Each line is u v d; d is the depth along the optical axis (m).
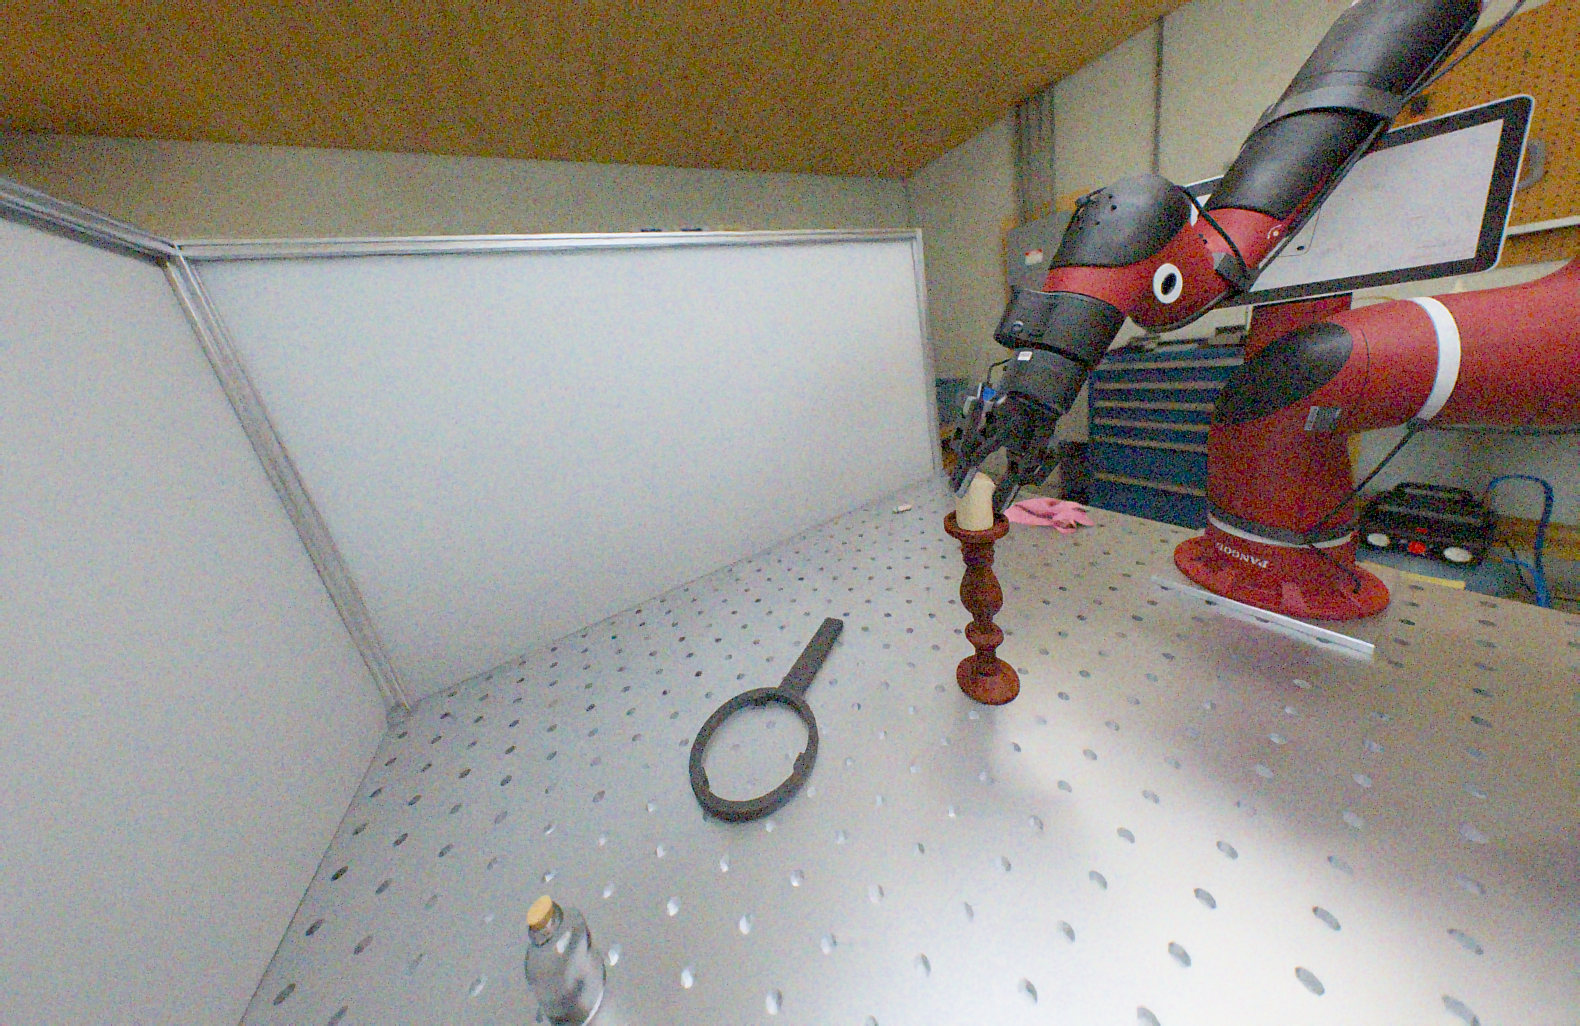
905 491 1.184
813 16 1.512
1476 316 0.377
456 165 1.972
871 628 0.658
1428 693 0.423
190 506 0.429
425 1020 0.319
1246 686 0.463
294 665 0.494
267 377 0.548
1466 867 0.303
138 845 0.308
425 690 0.677
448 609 0.680
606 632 0.769
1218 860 0.330
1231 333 1.790
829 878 0.361
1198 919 0.301
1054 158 2.336
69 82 1.261
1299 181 0.388
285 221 1.728
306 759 0.470
